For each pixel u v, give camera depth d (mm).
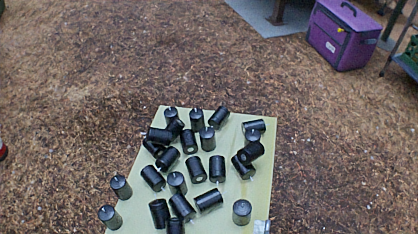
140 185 571
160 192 557
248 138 573
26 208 839
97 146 1038
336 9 1345
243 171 542
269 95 1272
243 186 553
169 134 588
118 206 539
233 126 664
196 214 519
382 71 1416
